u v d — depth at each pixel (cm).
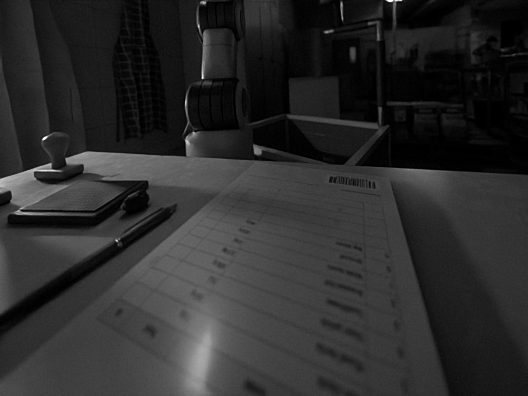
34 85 74.6
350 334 11.1
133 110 111.4
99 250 17.2
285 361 10.2
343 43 672.8
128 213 23.4
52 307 13.9
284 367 10.0
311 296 13.1
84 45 95.0
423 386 9.2
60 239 20.0
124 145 111.3
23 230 21.5
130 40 108.7
